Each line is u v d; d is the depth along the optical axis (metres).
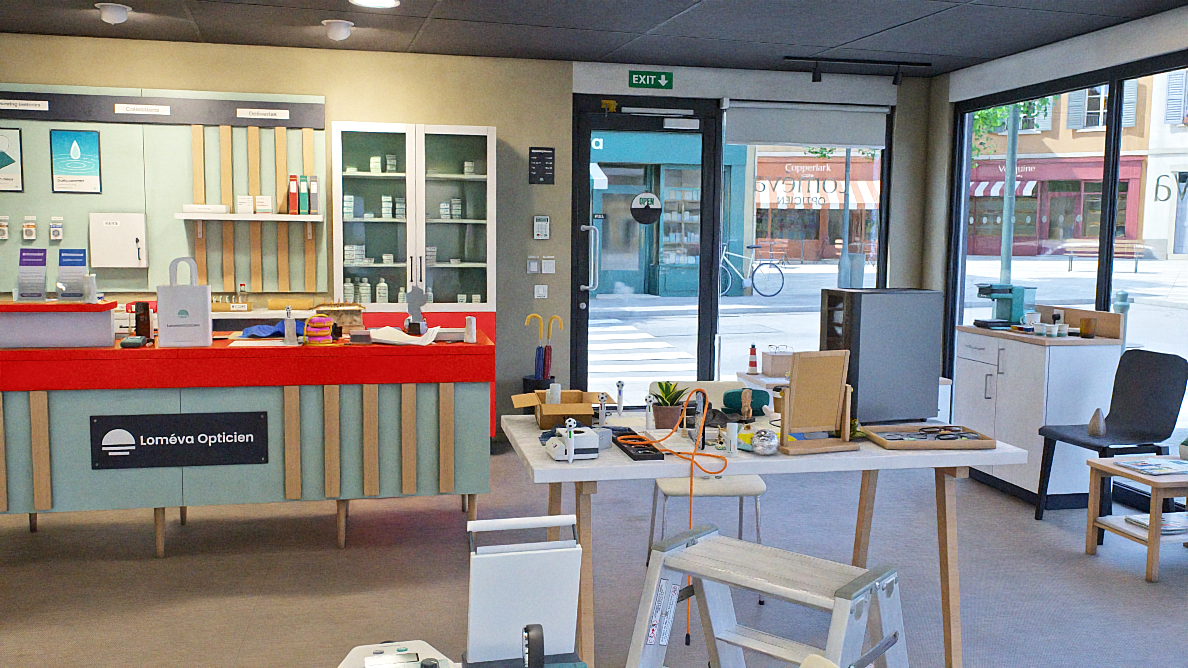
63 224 5.873
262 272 6.128
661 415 3.167
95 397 3.986
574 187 6.543
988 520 4.872
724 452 2.900
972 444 2.979
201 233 6.007
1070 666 3.225
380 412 4.224
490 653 1.415
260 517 4.777
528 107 6.387
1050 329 5.041
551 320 6.214
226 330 6.123
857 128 6.894
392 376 4.198
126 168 5.914
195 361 4.030
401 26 5.411
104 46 5.847
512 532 4.582
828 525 4.753
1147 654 3.328
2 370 3.887
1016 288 5.525
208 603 3.676
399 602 3.704
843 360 2.940
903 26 5.264
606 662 3.208
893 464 2.887
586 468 2.698
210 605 3.657
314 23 5.363
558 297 6.546
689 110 6.624
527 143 6.408
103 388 3.969
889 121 6.955
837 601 1.712
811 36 5.552
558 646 1.440
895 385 3.341
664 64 6.519
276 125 6.036
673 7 4.879
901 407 3.358
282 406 4.139
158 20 5.343
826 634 3.455
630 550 4.342
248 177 6.058
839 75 6.800
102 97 5.825
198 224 5.998
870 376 3.302
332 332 4.316
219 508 4.923
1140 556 4.352
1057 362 4.970
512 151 6.393
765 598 3.789
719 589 2.120
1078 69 5.455
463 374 4.259
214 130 5.993
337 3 4.883
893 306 3.308
